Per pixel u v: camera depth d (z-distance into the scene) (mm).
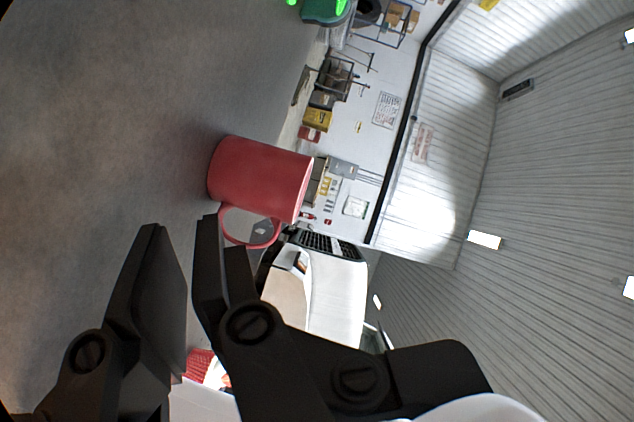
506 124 5391
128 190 113
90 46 55
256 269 1514
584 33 2402
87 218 85
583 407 1415
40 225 57
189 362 252
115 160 96
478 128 5988
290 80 380
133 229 125
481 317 4544
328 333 2175
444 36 5050
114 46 67
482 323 4450
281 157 219
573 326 2322
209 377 246
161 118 122
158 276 50
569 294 2629
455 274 6133
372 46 5688
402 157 5977
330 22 291
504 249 4572
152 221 144
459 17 4170
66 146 63
